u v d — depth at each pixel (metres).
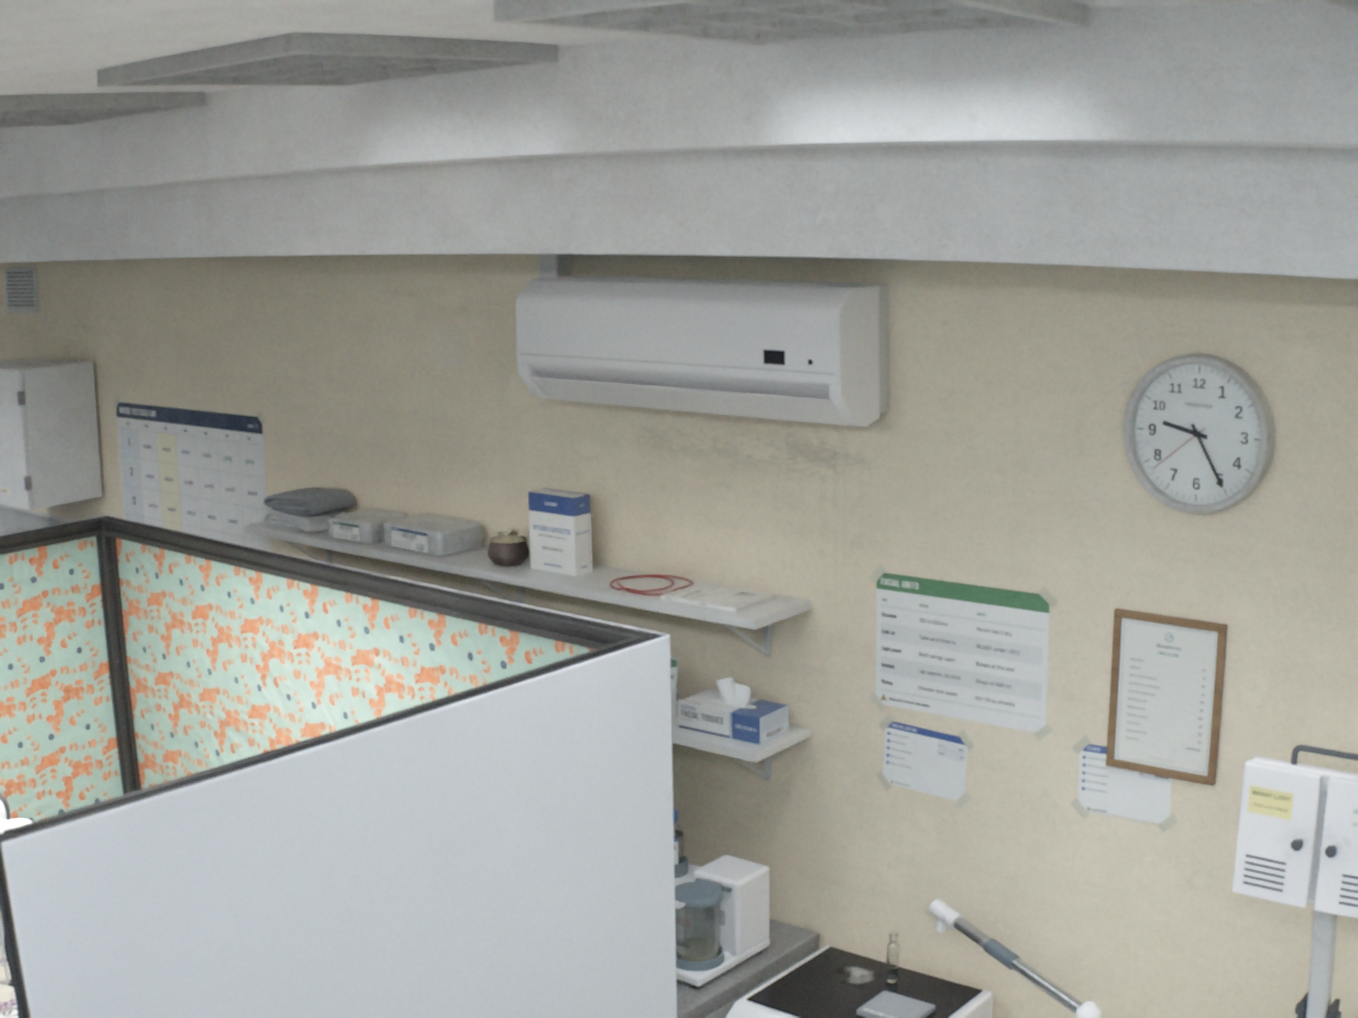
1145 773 3.241
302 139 3.527
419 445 4.476
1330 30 2.106
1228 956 3.169
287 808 2.329
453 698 2.599
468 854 2.615
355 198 3.802
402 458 4.529
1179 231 2.554
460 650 3.313
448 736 2.556
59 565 4.076
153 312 5.220
